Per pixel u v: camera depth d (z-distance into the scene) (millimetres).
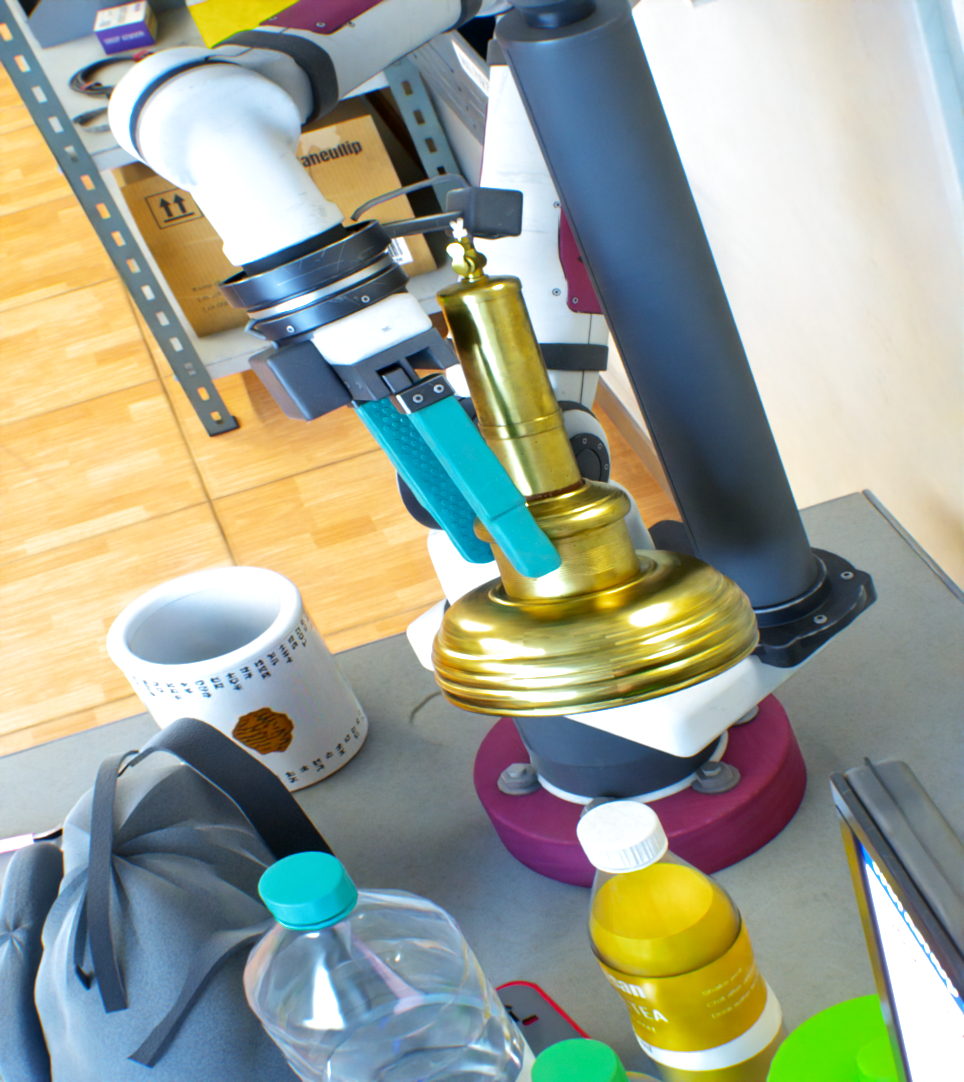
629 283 1013
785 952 1212
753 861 1274
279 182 933
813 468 1918
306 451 3116
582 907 1275
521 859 1307
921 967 692
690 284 1017
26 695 2794
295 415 968
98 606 2919
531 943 1261
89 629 2881
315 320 941
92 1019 1103
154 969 1105
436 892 1313
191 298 3156
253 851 1212
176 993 1100
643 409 1078
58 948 1139
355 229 987
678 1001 1068
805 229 1546
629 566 1004
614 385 2861
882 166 1304
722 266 1869
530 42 931
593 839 1024
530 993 1165
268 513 3008
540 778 1301
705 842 1254
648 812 1030
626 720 1152
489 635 987
